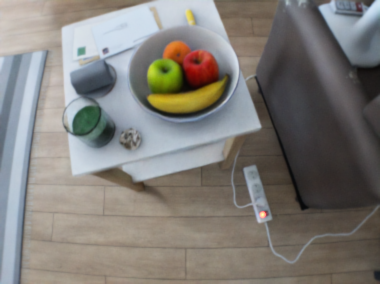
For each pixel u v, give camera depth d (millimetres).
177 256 969
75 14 1346
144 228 1005
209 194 1033
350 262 925
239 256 958
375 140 478
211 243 978
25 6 1396
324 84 555
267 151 1073
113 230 1006
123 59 594
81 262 972
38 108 1179
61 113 1168
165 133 536
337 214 983
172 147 527
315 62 569
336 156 577
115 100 564
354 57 666
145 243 987
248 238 976
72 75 526
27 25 1348
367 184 485
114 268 963
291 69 697
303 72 640
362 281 901
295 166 852
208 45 539
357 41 640
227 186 1039
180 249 976
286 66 723
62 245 994
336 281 908
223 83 492
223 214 1008
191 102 474
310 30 572
